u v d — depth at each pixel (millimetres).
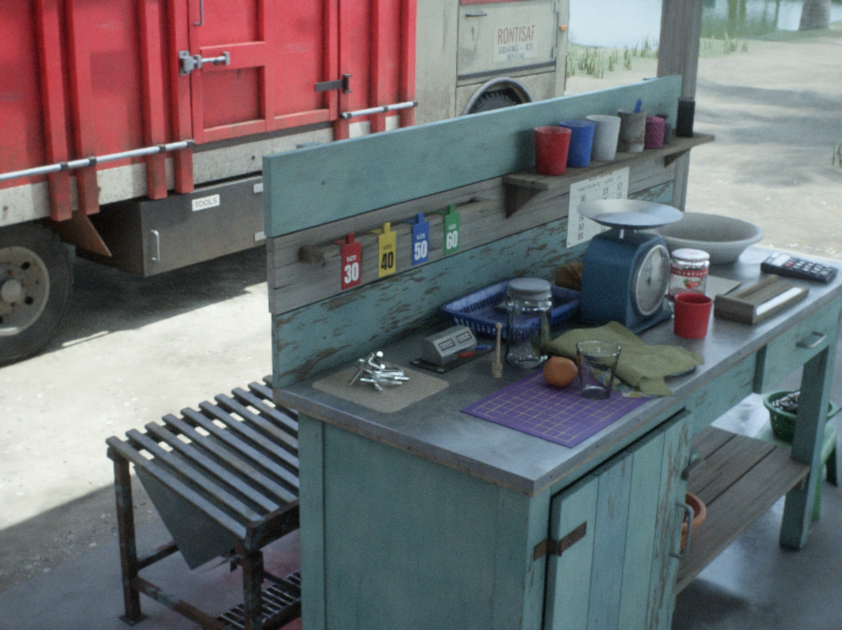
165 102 4770
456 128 2492
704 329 2539
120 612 2939
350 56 5584
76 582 3064
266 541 2536
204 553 2782
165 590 3040
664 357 2343
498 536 2027
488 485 2019
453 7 6253
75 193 4518
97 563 3157
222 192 5089
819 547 3310
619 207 2666
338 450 2237
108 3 4445
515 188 2682
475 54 6498
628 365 2270
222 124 5035
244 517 2585
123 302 5246
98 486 3579
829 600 3049
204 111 4939
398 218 2403
